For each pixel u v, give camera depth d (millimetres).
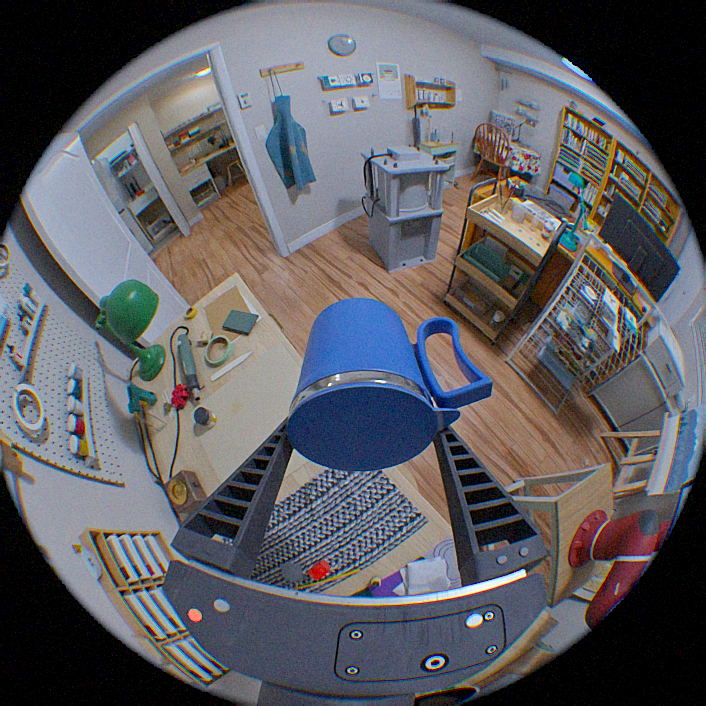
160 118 1569
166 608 157
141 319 340
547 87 781
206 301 797
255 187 1471
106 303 327
